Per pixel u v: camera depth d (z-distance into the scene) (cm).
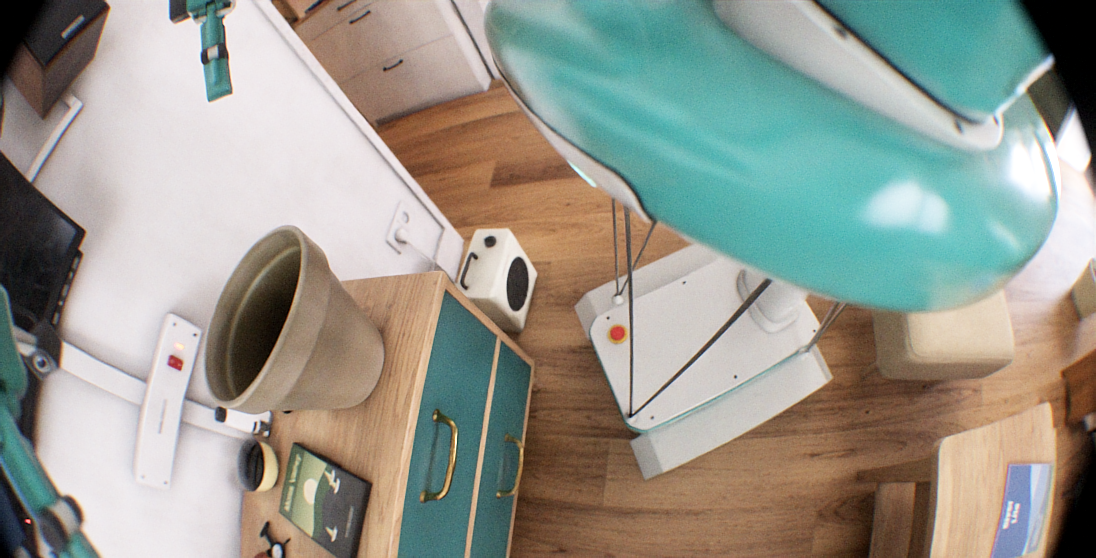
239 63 48.0
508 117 172.5
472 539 60.9
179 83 36.0
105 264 28.9
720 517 76.4
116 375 29.9
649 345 80.7
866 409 71.3
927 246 6.9
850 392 75.4
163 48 29.1
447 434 56.3
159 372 36.9
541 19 16.5
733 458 82.0
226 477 49.8
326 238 80.7
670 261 94.4
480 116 181.6
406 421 46.8
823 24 6.2
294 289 49.1
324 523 42.2
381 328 55.1
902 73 5.5
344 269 87.0
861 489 62.9
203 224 48.7
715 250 14.5
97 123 21.4
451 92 192.6
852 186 7.8
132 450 31.2
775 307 64.4
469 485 61.7
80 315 24.1
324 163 77.9
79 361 22.8
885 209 7.3
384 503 42.5
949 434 53.4
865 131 7.0
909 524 43.7
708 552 73.3
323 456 47.5
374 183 96.3
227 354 40.4
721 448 84.3
